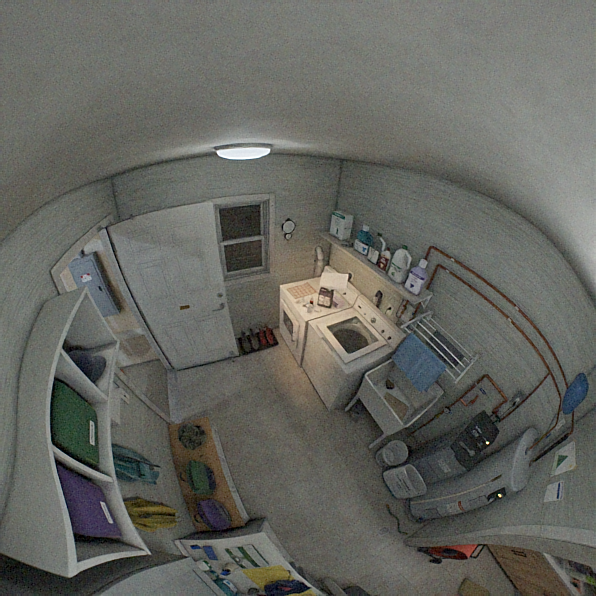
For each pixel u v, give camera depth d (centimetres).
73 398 32.8
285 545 91.6
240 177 171.4
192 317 205.7
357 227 211.2
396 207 156.3
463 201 98.9
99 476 22.2
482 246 95.9
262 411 213.0
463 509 45.5
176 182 148.6
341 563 62.9
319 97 16.4
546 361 48.7
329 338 183.3
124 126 14.7
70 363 34.8
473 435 91.1
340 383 169.8
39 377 20.3
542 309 56.1
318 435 192.3
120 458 54.8
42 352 26.3
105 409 45.9
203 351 242.0
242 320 282.1
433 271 140.0
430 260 140.2
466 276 113.4
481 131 9.0
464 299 118.3
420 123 17.1
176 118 20.3
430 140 23.9
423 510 89.3
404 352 130.6
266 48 5.6
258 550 51.6
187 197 161.6
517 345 77.7
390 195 157.7
